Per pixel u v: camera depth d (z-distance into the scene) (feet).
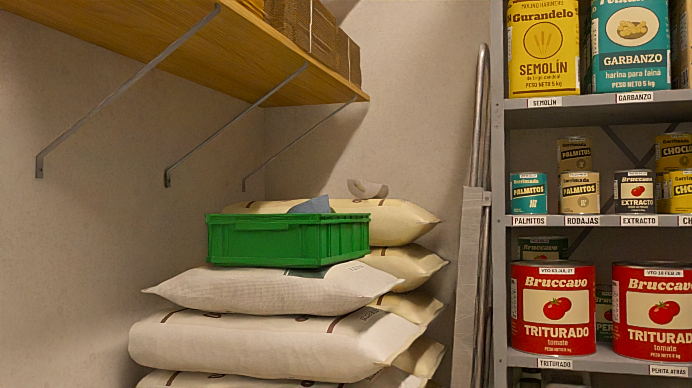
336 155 7.744
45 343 4.398
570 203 5.586
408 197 7.471
